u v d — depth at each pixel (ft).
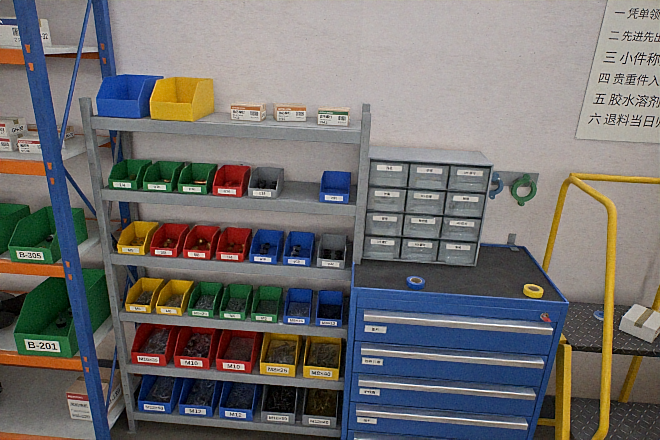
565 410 5.251
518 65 5.588
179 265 5.840
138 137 6.239
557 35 5.440
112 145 6.070
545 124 5.818
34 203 6.706
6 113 6.242
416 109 5.858
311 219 6.503
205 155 6.267
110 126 5.242
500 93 5.719
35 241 5.660
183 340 6.733
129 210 6.422
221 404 6.779
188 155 6.283
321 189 5.514
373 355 5.371
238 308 6.255
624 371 7.065
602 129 5.783
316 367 6.308
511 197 6.191
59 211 4.966
